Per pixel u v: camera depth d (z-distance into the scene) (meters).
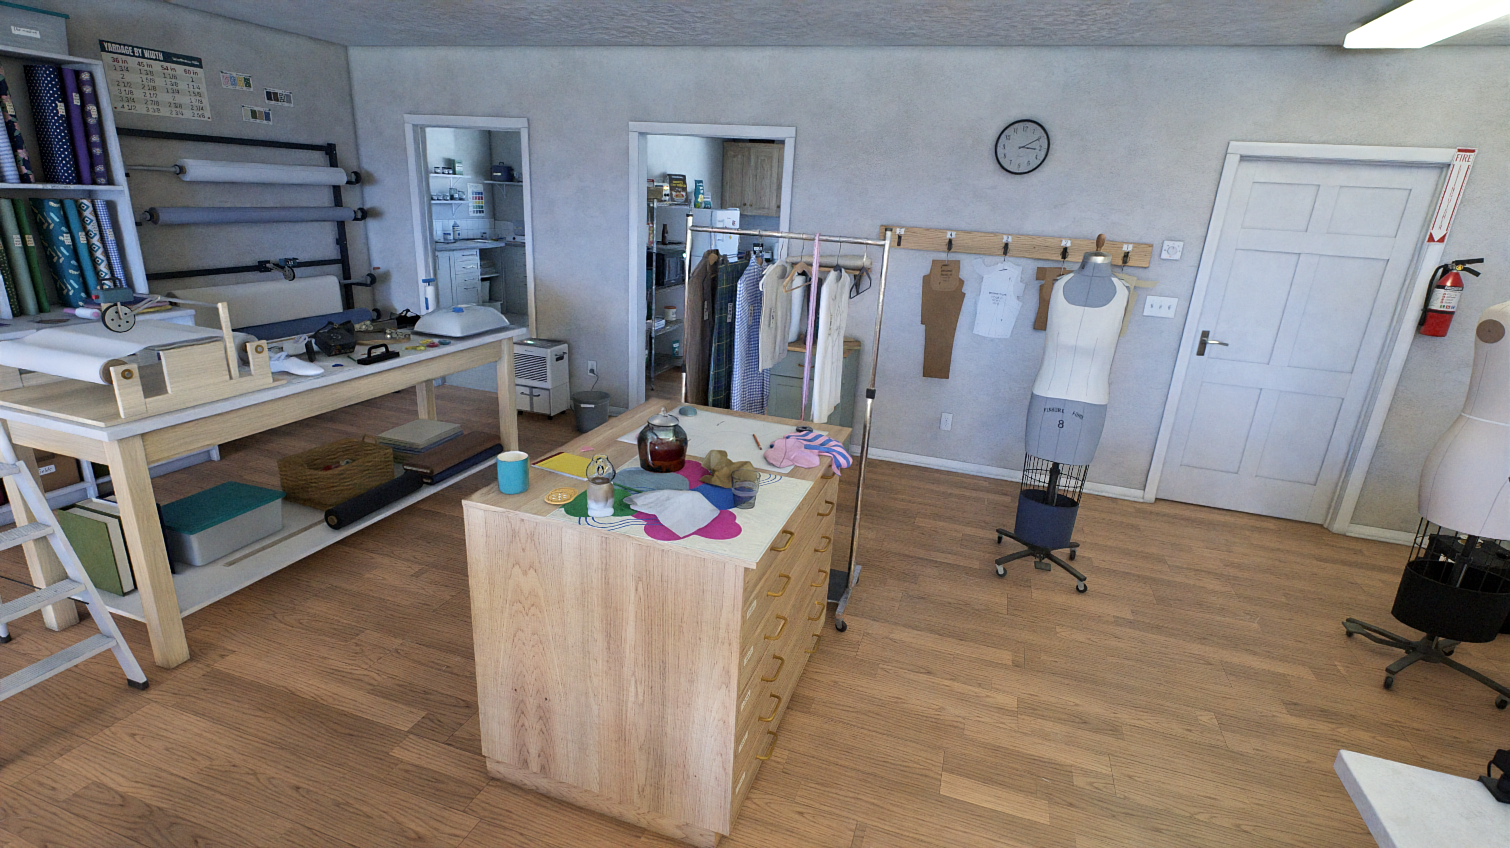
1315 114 3.747
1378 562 3.906
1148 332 4.275
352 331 3.561
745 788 2.032
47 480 3.569
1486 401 2.567
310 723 2.335
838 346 2.962
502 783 2.148
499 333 3.903
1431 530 4.102
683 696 1.843
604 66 4.861
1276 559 3.870
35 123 3.702
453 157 8.947
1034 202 4.273
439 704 2.452
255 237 4.999
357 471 3.467
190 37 4.428
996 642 2.987
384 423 5.126
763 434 2.533
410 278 5.856
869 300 4.739
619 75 4.846
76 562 2.317
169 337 2.495
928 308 4.592
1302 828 2.158
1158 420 4.392
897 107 4.363
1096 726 2.534
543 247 5.392
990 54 4.132
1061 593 3.398
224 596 2.701
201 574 2.802
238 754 2.196
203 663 2.582
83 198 3.913
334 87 5.396
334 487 3.429
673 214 6.698
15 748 2.169
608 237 5.202
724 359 2.906
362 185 5.750
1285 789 2.303
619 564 1.789
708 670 1.794
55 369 2.308
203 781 2.094
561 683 1.966
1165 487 4.559
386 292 5.972
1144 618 3.229
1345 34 3.246
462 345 3.630
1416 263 3.820
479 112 5.248
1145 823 2.143
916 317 4.675
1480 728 2.642
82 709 2.336
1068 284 3.191
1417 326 3.861
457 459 3.833
